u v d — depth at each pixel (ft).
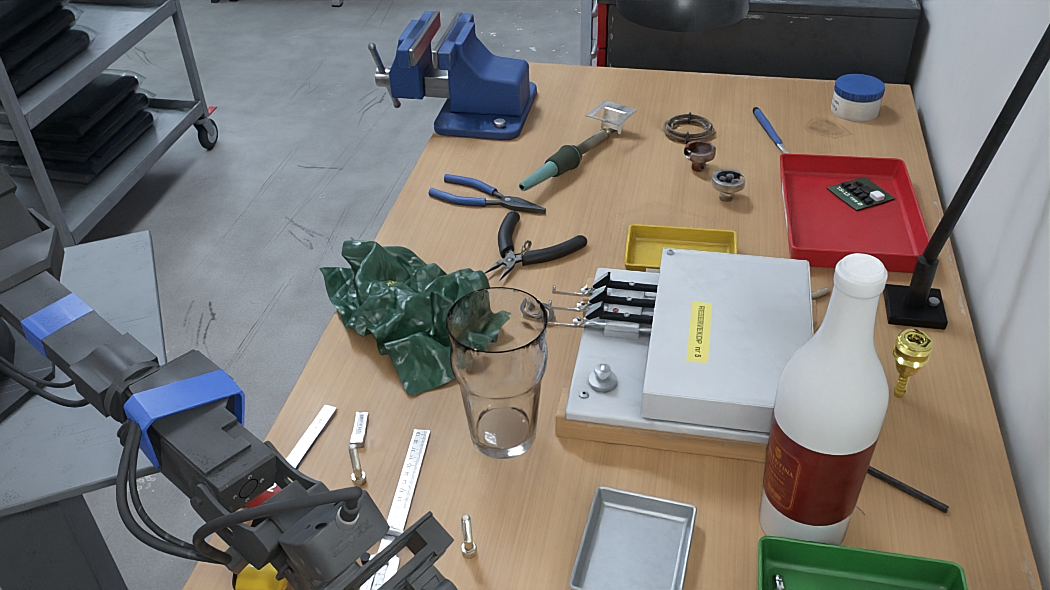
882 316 3.454
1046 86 3.111
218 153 10.418
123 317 3.645
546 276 3.691
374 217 9.359
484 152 4.448
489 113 4.623
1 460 3.088
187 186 9.897
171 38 12.876
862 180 4.140
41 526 3.728
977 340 3.555
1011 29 3.537
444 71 4.669
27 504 2.962
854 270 2.160
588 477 2.898
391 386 3.232
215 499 1.925
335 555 1.647
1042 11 3.225
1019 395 3.066
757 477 2.883
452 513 2.805
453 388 3.217
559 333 3.425
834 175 4.186
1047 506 2.756
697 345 2.972
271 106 11.258
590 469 2.923
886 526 2.731
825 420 2.306
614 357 3.114
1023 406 3.021
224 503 1.957
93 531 4.152
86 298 3.743
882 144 4.411
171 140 9.559
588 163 4.346
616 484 2.874
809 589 2.564
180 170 10.154
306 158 10.288
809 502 2.496
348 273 3.687
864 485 2.849
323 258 8.843
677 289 3.195
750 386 2.825
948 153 4.244
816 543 2.573
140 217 9.460
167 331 8.076
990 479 2.856
